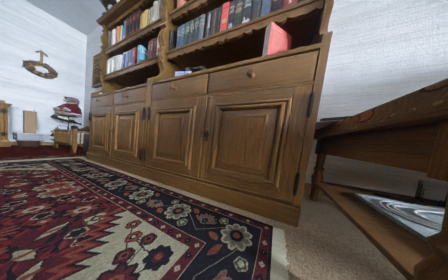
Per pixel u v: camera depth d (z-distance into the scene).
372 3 0.569
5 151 1.143
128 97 0.795
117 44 0.988
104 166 0.898
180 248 0.273
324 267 0.257
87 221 0.333
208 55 0.718
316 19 0.472
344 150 0.367
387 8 0.549
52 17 1.701
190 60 0.776
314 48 0.359
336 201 0.367
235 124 0.462
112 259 0.238
